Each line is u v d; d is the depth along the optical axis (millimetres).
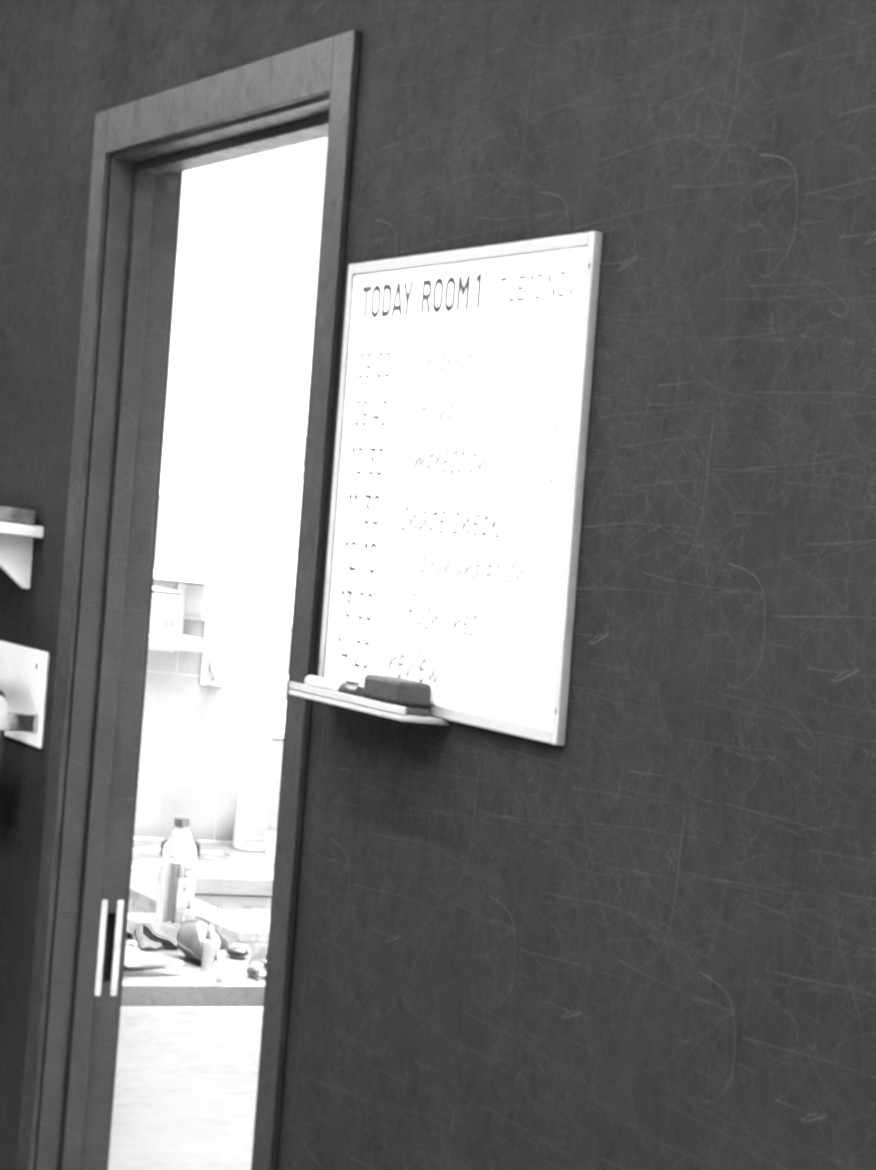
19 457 4177
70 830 3864
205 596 6128
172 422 6059
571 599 2517
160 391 3914
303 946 3049
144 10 3769
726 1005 2240
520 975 2571
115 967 3914
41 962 3871
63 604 3893
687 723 2324
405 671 2834
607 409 2489
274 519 6223
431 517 2801
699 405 2341
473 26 2804
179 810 6107
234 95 3396
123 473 3873
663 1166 2314
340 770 2988
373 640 2913
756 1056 2195
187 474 6087
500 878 2622
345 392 3025
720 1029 2246
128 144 3761
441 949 2729
